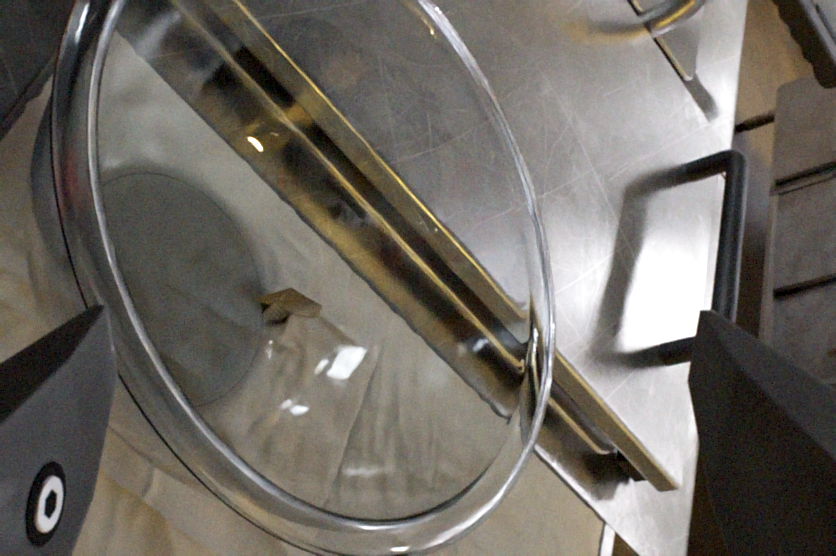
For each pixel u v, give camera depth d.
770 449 0.104
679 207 0.781
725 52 1.044
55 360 0.110
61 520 0.112
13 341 0.390
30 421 0.103
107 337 0.125
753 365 0.110
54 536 0.110
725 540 0.116
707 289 0.865
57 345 0.114
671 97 0.824
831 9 4.330
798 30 1.043
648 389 0.673
